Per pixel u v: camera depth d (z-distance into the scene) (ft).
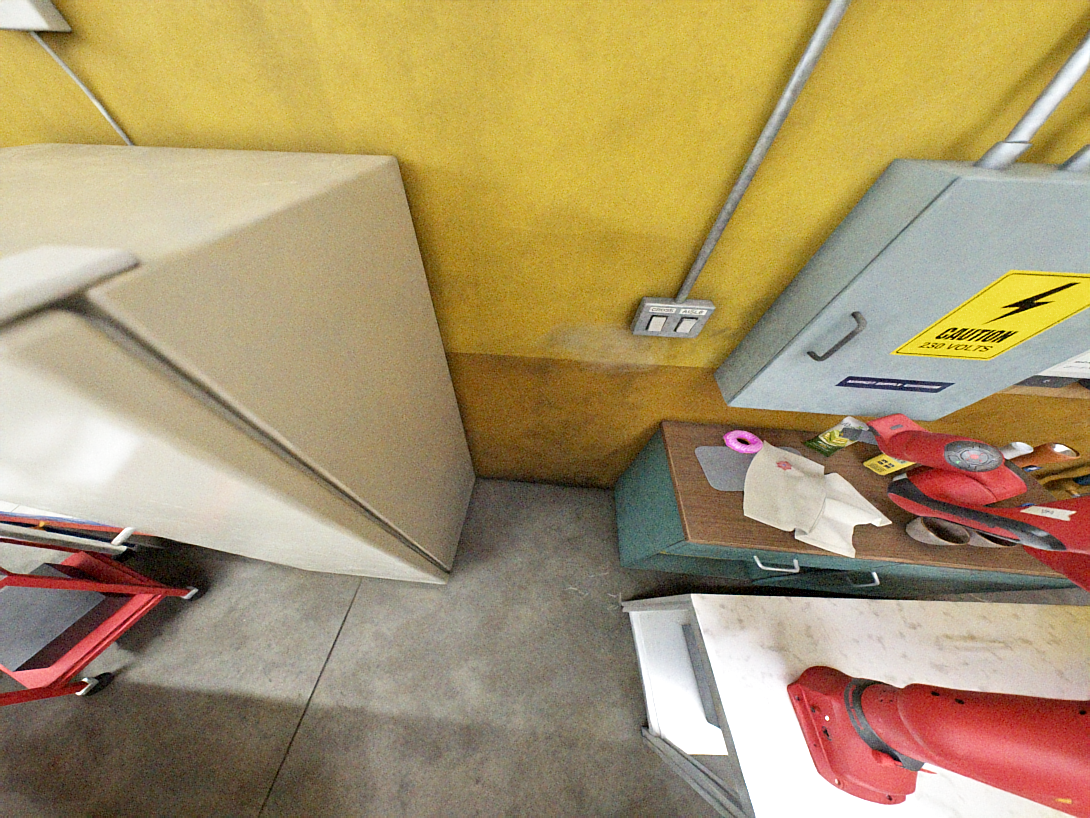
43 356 0.608
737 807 2.108
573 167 1.751
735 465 3.312
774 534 2.827
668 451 3.447
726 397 2.761
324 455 1.473
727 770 3.462
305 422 1.323
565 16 1.317
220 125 1.737
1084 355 2.226
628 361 2.984
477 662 4.060
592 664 4.066
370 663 4.036
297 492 1.331
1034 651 2.532
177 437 0.857
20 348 0.581
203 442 0.924
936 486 2.122
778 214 1.852
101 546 2.194
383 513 2.176
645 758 3.512
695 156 1.663
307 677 3.933
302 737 3.579
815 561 2.982
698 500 3.043
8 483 1.417
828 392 2.465
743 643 2.536
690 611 2.775
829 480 3.187
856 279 1.717
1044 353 1.985
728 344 2.702
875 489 3.157
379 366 1.861
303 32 1.421
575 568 4.854
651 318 2.395
